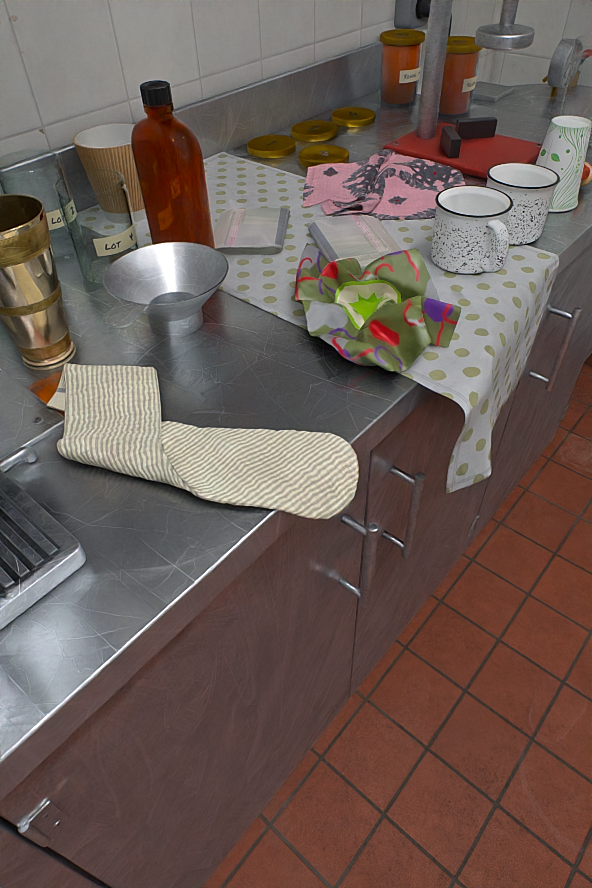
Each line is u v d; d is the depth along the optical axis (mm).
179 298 694
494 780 1123
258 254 791
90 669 393
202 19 935
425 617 1365
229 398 585
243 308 700
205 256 673
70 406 567
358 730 1194
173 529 473
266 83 1070
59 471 522
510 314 684
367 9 1202
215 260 664
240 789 821
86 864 547
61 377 601
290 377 606
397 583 973
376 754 1162
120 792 533
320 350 637
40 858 475
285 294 717
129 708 475
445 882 1015
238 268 767
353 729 1196
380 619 997
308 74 1138
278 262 775
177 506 490
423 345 588
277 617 631
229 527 473
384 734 1187
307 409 570
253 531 471
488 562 1464
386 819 1083
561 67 1266
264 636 628
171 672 502
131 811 571
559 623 1345
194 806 705
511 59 1641
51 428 554
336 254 748
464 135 1035
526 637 1323
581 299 1056
